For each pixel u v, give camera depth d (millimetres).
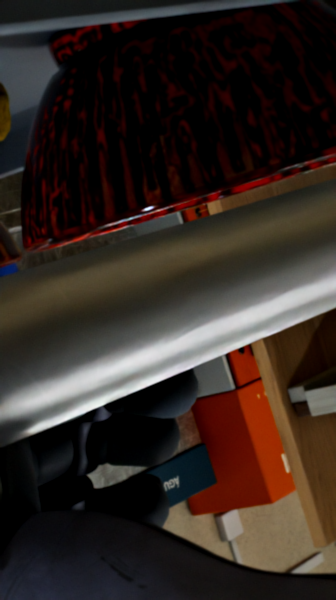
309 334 1780
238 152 425
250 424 4404
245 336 244
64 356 205
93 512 226
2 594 224
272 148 426
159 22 449
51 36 475
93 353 210
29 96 610
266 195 1773
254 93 430
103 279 217
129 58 444
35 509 238
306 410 1713
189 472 4328
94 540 220
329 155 430
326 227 259
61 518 226
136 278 221
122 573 216
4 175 676
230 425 4434
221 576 215
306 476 1720
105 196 436
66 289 212
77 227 443
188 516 4588
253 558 4775
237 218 249
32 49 490
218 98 430
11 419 199
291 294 249
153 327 220
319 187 272
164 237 236
